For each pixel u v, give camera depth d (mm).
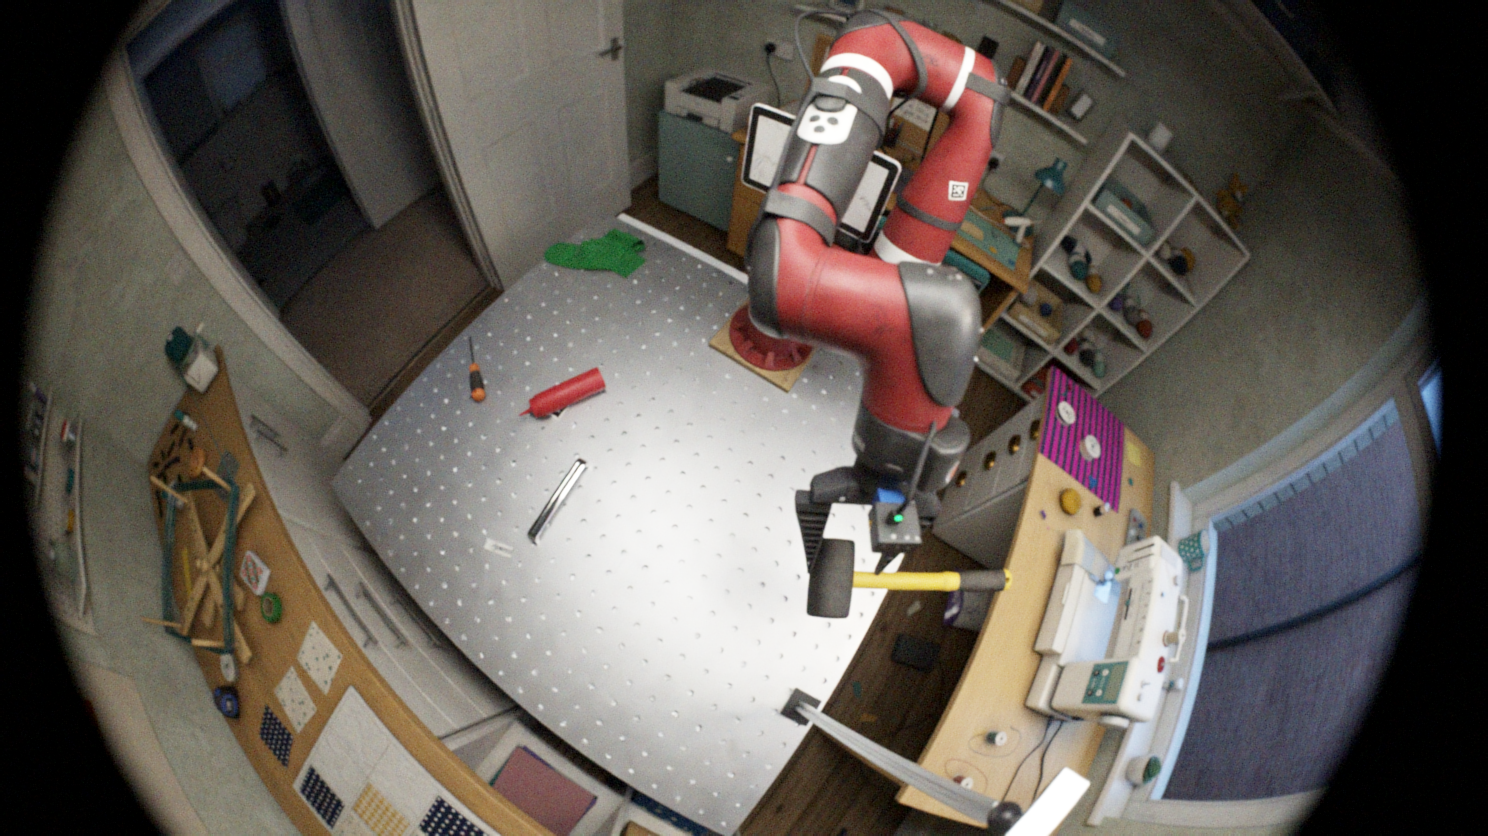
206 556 433
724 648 744
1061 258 1473
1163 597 535
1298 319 459
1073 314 1588
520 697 648
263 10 998
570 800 719
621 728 649
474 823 392
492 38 1040
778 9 1488
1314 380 375
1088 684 558
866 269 317
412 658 705
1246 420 654
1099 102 1013
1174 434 1007
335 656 480
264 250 2074
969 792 212
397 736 444
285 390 1093
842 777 1160
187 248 492
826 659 747
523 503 832
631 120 2087
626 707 670
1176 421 1018
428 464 840
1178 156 898
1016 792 582
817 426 985
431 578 727
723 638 753
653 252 1194
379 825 330
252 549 518
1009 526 1253
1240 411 691
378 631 676
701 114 1762
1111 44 719
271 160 2155
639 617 756
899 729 1254
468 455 863
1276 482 510
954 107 429
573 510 839
